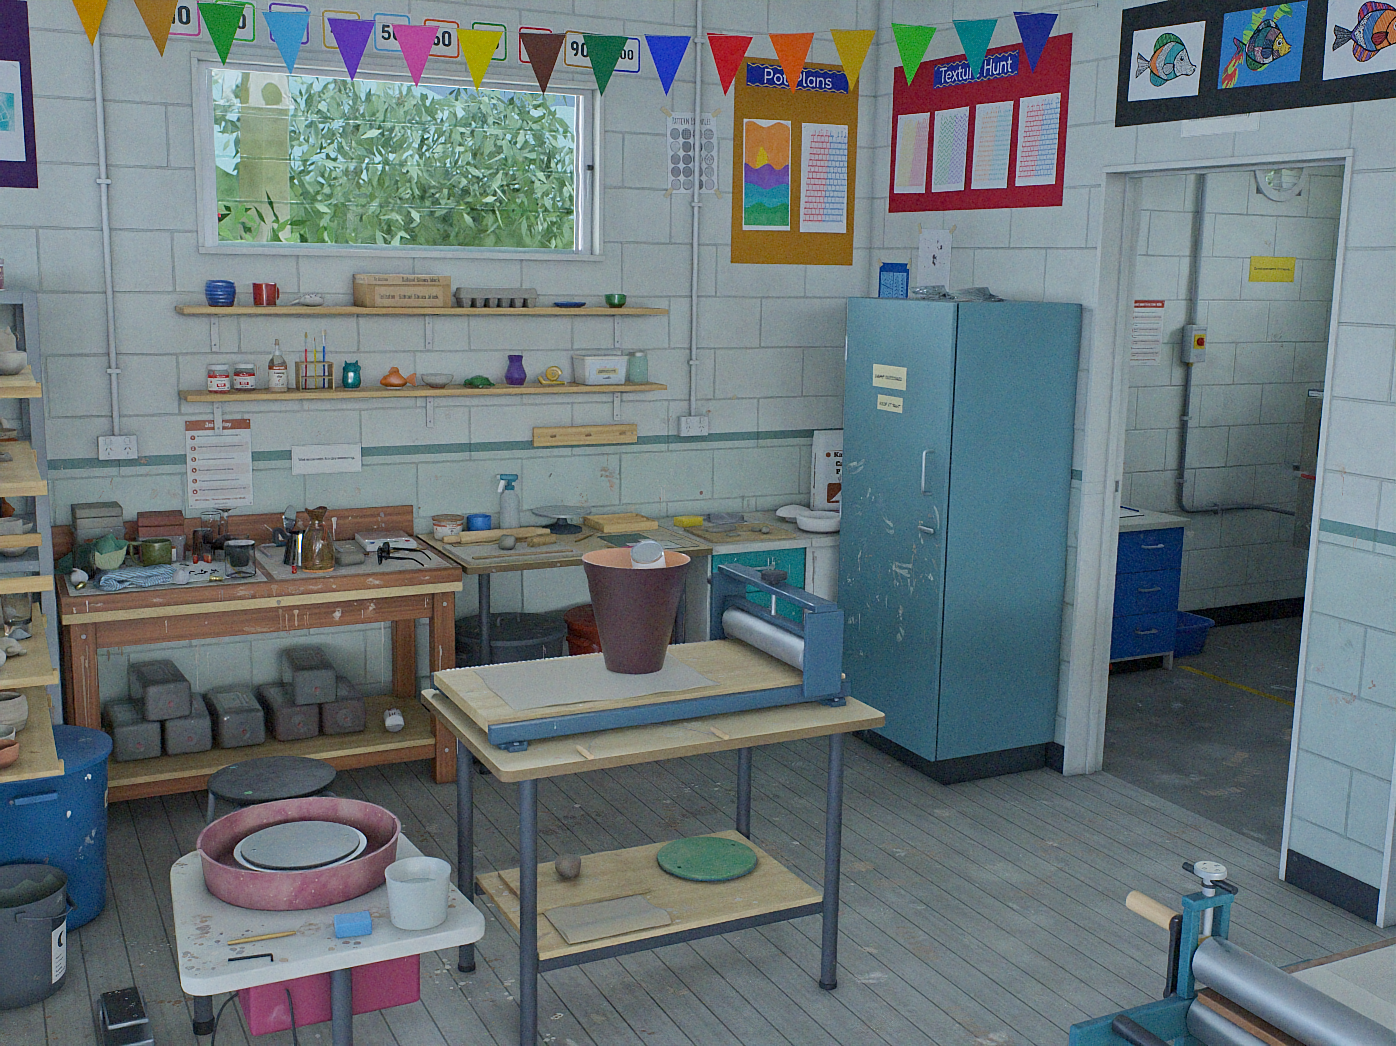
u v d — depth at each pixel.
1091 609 4.931
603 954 3.223
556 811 4.602
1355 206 3.836
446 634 4.747
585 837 4.399
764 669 3.510
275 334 4.911
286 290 4.904
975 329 4.621
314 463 5.038
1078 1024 1.691
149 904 3.891
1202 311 6.784
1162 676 6.265
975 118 5.241
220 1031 3.263
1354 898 3.964
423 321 5.132
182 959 2.763
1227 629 7.111
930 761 4.960
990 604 4.832
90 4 4.428
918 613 4.841
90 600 4.216
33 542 3.771
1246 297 6.896
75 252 4.594
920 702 4.862
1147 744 5.362
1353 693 3.935
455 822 4.497
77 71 4.513
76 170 4.557
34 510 4.633
